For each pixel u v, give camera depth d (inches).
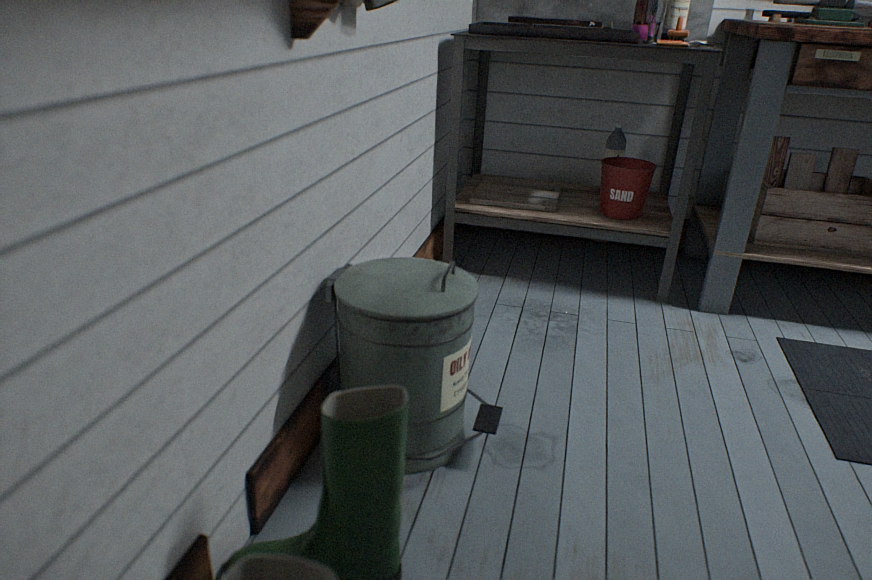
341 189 54.56
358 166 57.87
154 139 30.07
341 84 51.32
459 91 81.51
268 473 46.63
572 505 50.62
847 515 50.85
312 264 50.68
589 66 96.40
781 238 81.89
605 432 59.42
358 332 48.81
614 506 50.71
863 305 88.05
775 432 60.54
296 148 44.99
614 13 92.38
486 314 80.44
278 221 43.85
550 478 53.38
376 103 60.27
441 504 50.10
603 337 76.28
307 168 47.25
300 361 51.03
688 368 70.60
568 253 101.13
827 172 87.66
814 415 63.38
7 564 24.96
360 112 56.43
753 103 72.80
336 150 52.24
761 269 98.61
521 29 78.65
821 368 71.46
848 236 80.15
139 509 32.91
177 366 34.50
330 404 38.34
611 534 48.02
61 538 27.68
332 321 56.89
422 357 48.61
